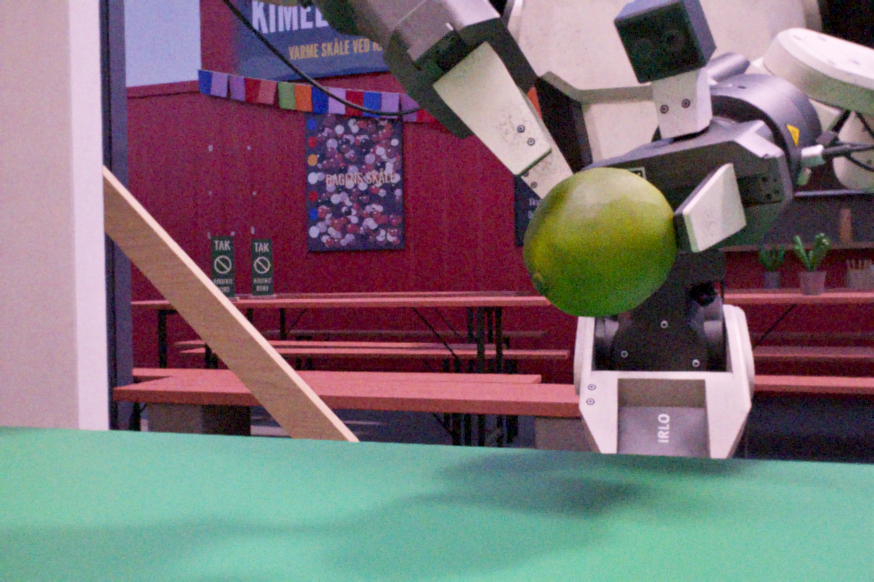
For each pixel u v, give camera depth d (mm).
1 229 1582
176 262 2535
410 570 349
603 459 551
